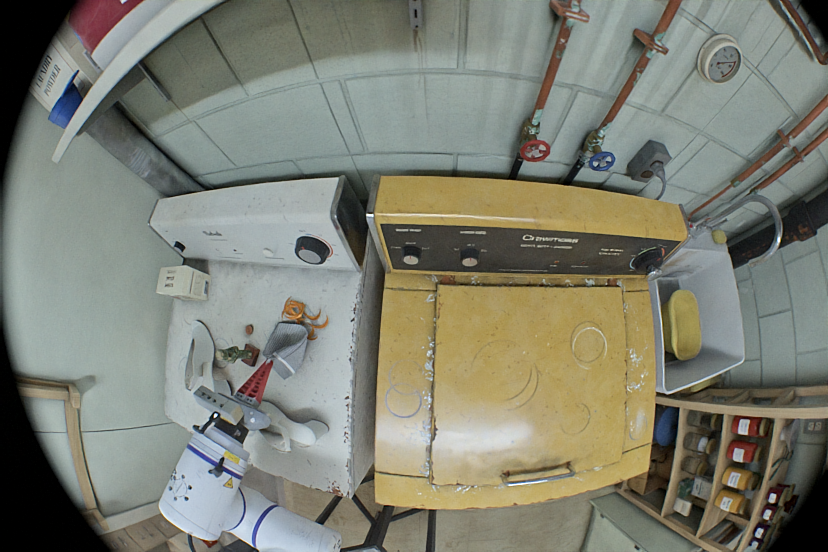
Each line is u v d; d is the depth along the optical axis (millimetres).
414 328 498
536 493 361
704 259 683
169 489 105
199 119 354
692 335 711
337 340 488
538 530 883
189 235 450
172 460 354
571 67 295
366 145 506
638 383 434
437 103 399
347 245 456
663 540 352
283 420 396
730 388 592
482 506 357
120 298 332
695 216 633
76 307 177
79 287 194
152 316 448
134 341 362
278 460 382
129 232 369
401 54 305
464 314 492
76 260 187
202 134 397
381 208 395
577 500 945
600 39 235
